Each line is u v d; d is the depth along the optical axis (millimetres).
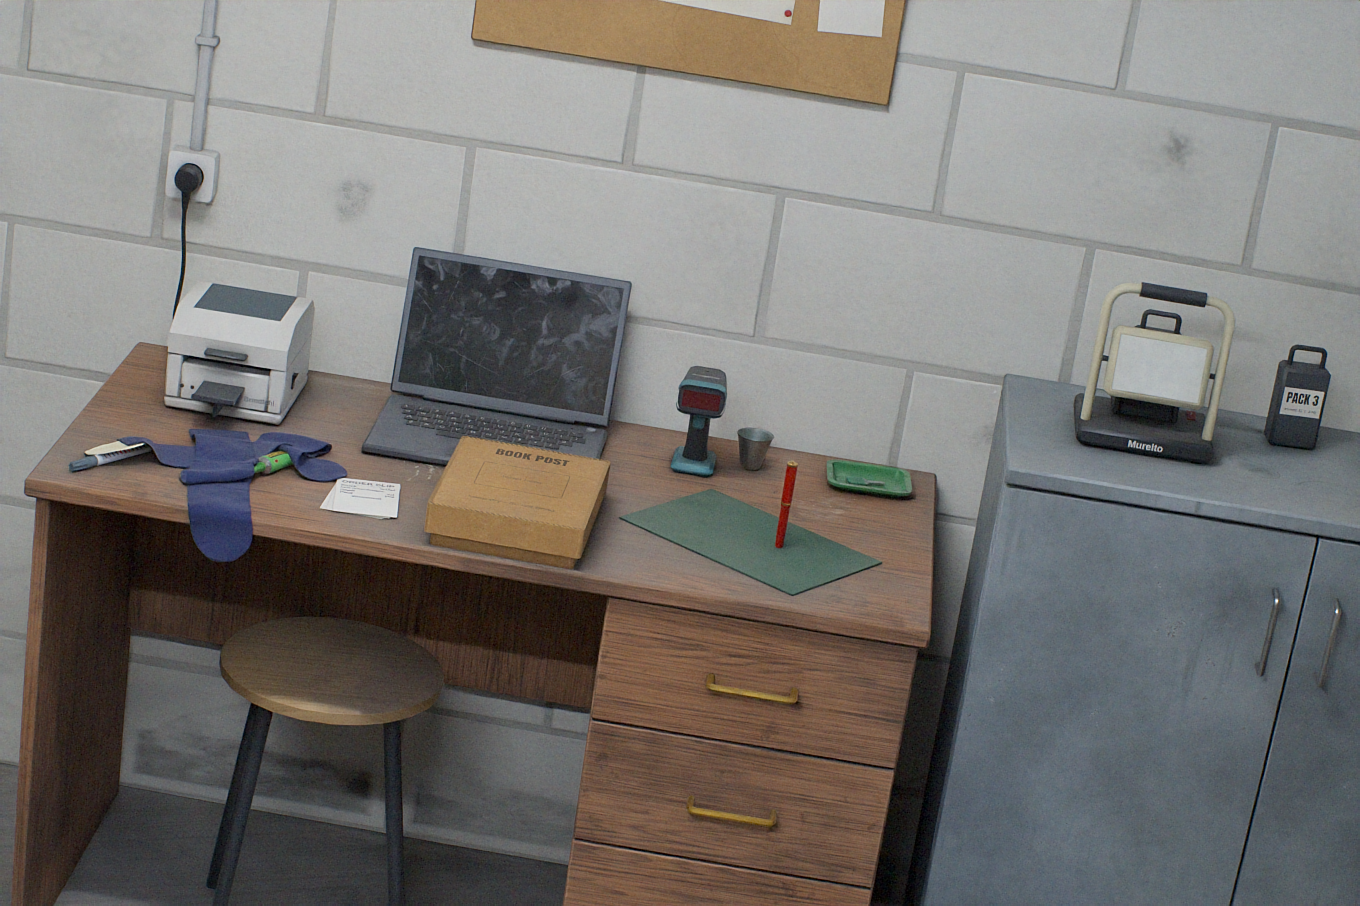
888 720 4065
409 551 4028
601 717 4098
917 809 4772
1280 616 4171
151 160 4523
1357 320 4452
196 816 4819
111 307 4606
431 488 4220
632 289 4529
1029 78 4376
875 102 4389
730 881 4164
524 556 4027
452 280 4484
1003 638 4215
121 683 4743
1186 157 4393
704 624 4041
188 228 4554
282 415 4352
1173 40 4339
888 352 4529
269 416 4341
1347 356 4472
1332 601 4153
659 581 4033
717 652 4052
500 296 4482
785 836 4134
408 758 4815
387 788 4315
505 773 4810
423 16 4418
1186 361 4212
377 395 4530
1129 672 4217
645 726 4098
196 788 4866
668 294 4527
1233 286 4452
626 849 4162
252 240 4552
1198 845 4296
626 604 4040
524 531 4007
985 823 4311
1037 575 4181
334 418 4416
